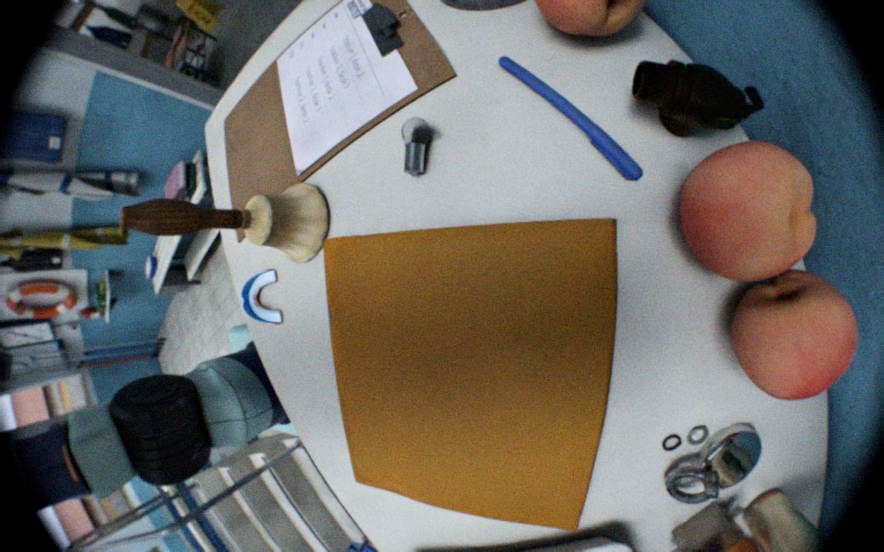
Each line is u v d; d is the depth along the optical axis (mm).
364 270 208
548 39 156
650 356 150
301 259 236
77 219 791
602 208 157
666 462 144
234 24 1766
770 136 96
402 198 204
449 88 186
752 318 93
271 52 263
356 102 211
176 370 2430
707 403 134
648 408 151
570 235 157
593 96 151
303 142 234
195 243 1685
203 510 653
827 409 85
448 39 182
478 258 177
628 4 99
